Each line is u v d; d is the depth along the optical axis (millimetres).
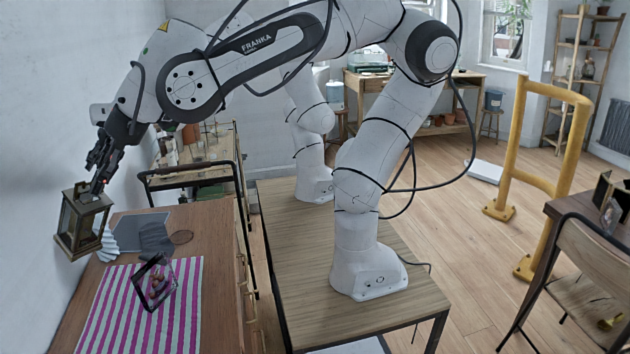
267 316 1647
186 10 2235
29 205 607
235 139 1796
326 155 3484
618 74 2837
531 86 1840
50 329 596
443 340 1435
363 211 686
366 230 790
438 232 2214
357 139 700
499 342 1367
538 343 1311
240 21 894
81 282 761
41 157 676
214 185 2805
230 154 1617
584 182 2702
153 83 495
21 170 590
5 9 554
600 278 790
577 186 2642
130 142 527
